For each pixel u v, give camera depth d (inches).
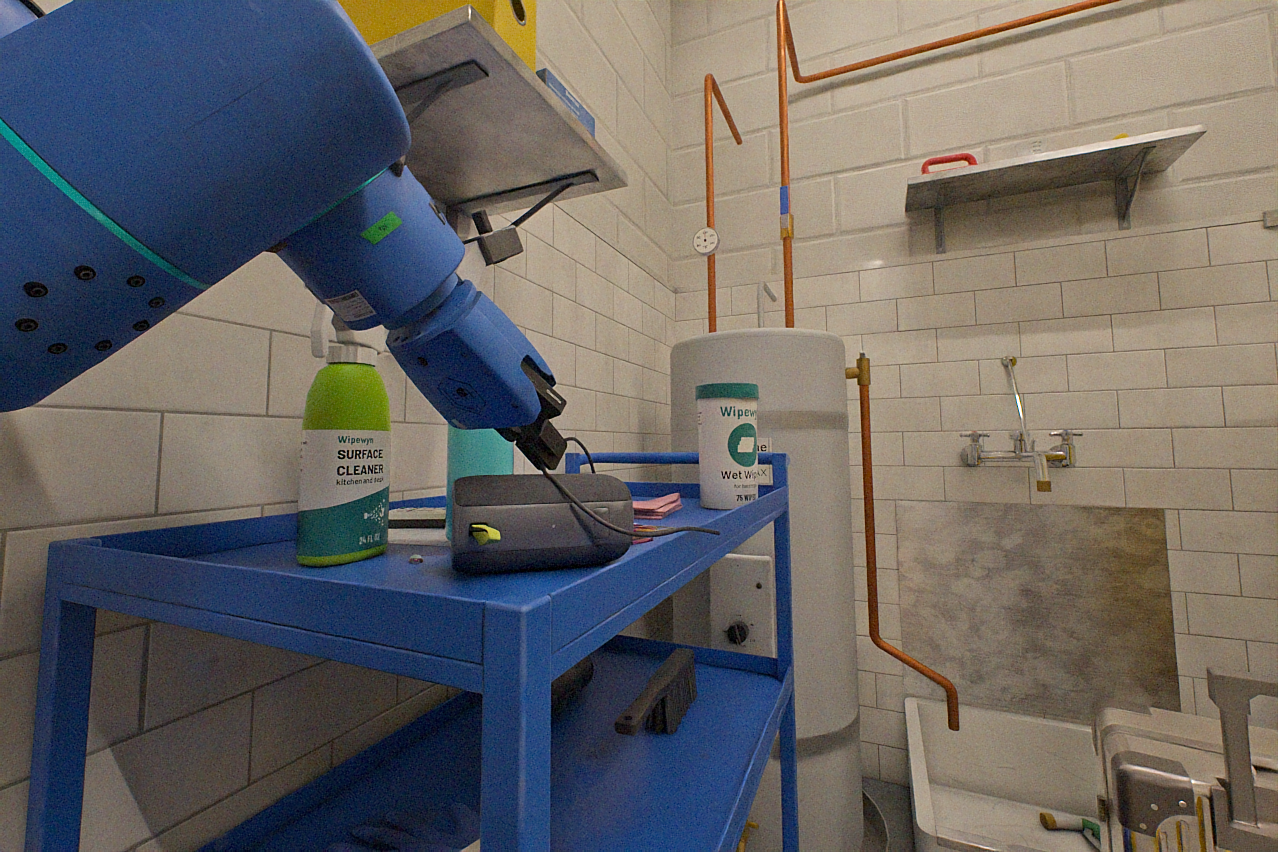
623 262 60.73
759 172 72.94
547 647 10.57
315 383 19.54
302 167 8.89
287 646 12.51
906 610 61.75
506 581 16.66
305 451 19.07
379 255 12.89
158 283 8.60
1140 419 54.76
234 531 22.19
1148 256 55.44
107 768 19.09
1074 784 53.63
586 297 52.53
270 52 7.94
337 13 8.22
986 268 61.17
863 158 67.67
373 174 10.37
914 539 61.94
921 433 62.60
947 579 60.35
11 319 7.58
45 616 17.05
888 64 67.28
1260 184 52.63
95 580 16.08
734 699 35.11
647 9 71.62
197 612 13.97
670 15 80.13
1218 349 52.76
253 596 13.12
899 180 65.80
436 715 31.69
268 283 24.85
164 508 20.91
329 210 12.78
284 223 9.53
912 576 61.75
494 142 28.09
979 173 55.56
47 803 16.42
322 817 24.15
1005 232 60.94
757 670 39.24
